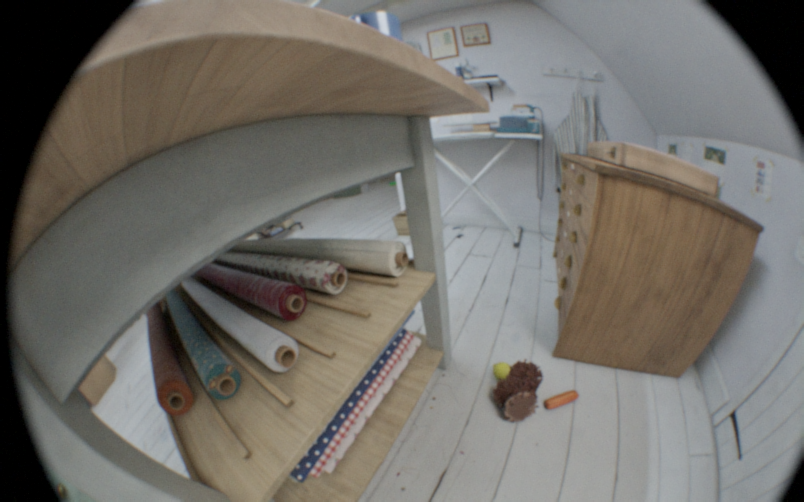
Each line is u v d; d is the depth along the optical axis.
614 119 1.044
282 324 0.549
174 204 0.123
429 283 0.630
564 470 0.520
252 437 0.294
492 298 1.275
